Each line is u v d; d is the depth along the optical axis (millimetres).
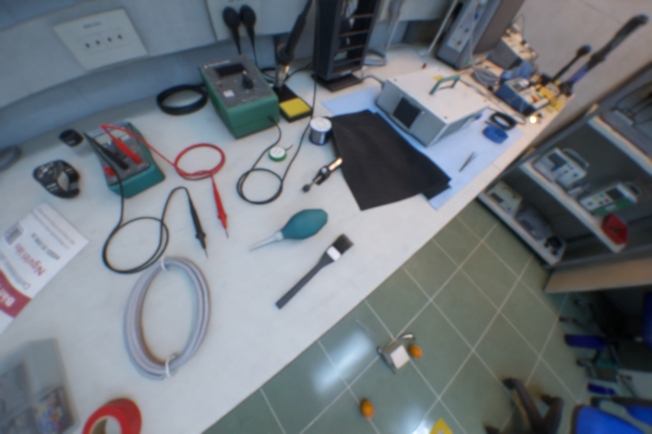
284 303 252
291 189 351
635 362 951
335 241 301
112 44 283
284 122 437
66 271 244
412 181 380
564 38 917
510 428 879
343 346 999
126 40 290
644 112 793
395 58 684
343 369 950
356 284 284
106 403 188
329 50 426
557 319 1179
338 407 874
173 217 301
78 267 249
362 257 304
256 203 325
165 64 414
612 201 922
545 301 1231
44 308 220
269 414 835
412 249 321
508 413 911
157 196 315
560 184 1128
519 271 1320
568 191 1066
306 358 956
